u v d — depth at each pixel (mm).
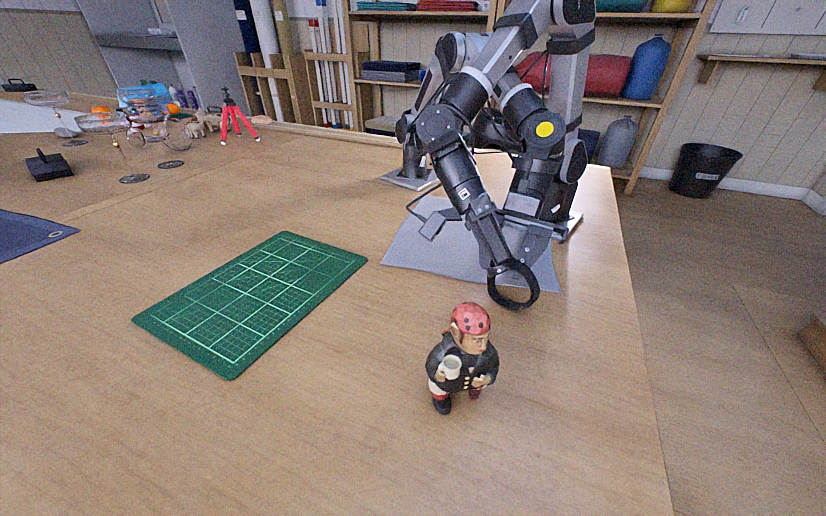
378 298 518
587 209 798
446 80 599
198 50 3096
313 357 423
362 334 456
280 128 1321
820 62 1850
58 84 3192
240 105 3638
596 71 2103
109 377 393
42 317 469
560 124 465
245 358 415
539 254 474
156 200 787
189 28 2979
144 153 1068
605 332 469
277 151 1116
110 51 3461
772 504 830
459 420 359
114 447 328
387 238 667
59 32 3112
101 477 306
